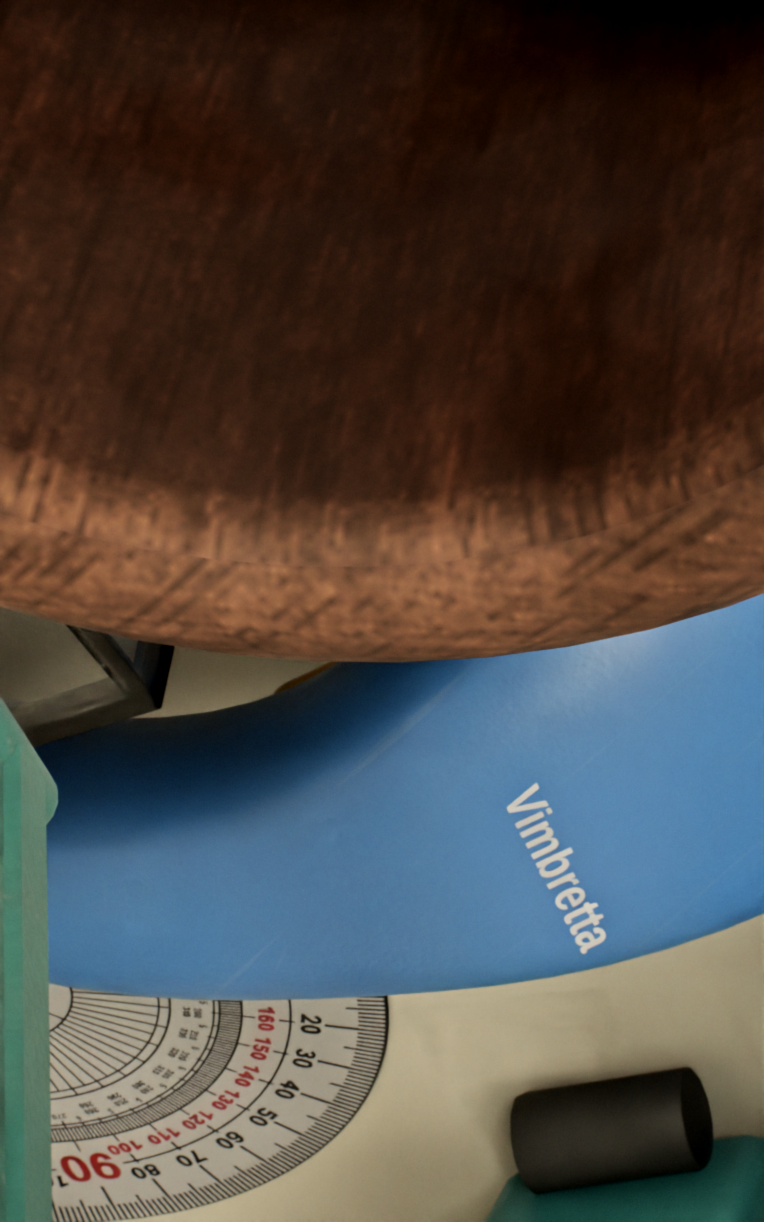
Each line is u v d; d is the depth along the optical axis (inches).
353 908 15.77
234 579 8.10
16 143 8.99
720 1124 20.76
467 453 8.11
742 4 9.00
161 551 8.11
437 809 15.44
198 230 8.91
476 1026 20.35
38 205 8.84
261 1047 20.64
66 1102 21.27
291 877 15.69
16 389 8.32
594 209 8.66
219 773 15.82
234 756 15.84
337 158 9.16
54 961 16.58
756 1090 20.50
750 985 19.83
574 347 8.25
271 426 8.32
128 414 8.34
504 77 9.31
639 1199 20.06
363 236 8.88
